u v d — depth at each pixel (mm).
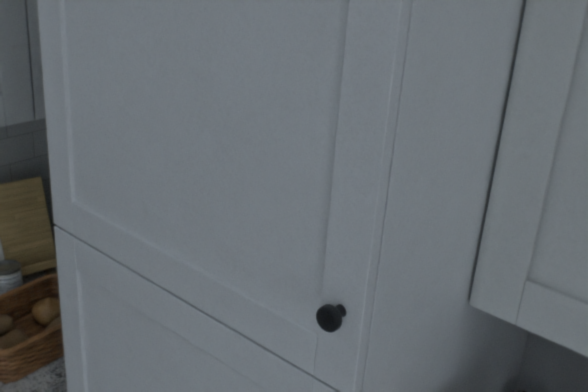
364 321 762
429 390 986
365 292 744
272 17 735
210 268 917
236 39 777
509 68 856
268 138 786
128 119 947
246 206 840
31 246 1843
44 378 1472
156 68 880
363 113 684
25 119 1563
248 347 898
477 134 842
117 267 1052
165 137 905
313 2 696
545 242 893
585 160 832
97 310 1141
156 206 958
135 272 1029
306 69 724
